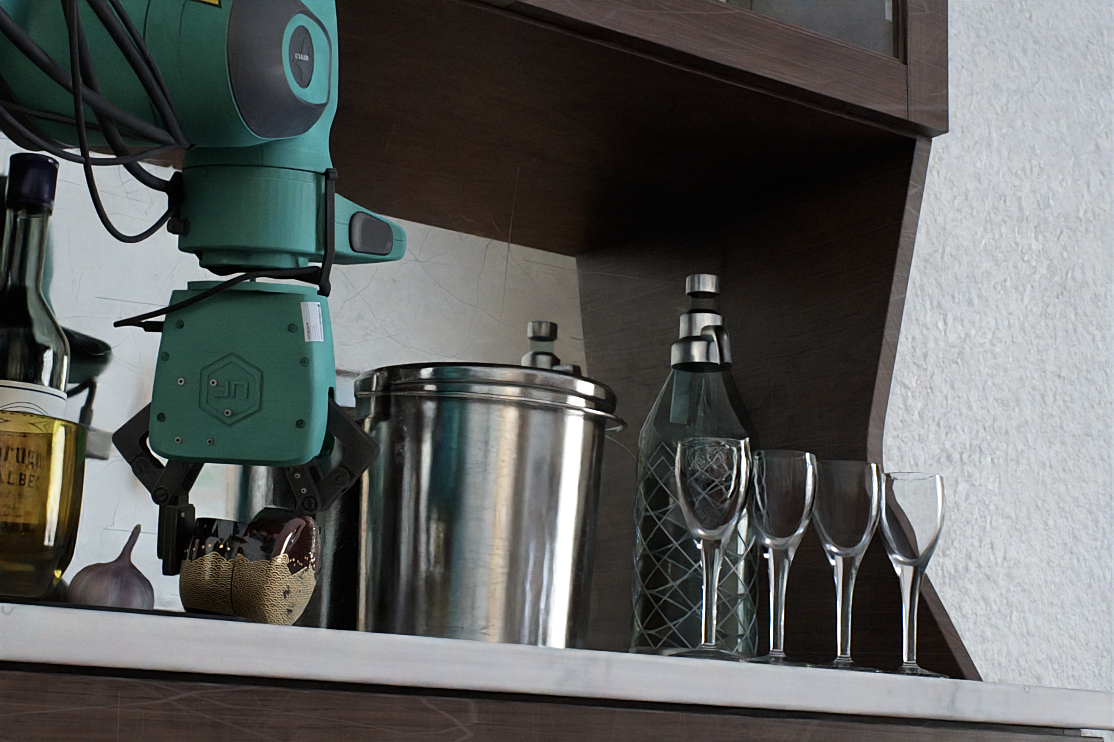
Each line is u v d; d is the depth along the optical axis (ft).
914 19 4.261
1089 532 5.668
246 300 3.081
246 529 2.905
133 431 3.183
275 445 3.050
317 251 3.106
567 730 2.877
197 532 3.098
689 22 3.864
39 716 2.419
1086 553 5.643
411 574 3.608
